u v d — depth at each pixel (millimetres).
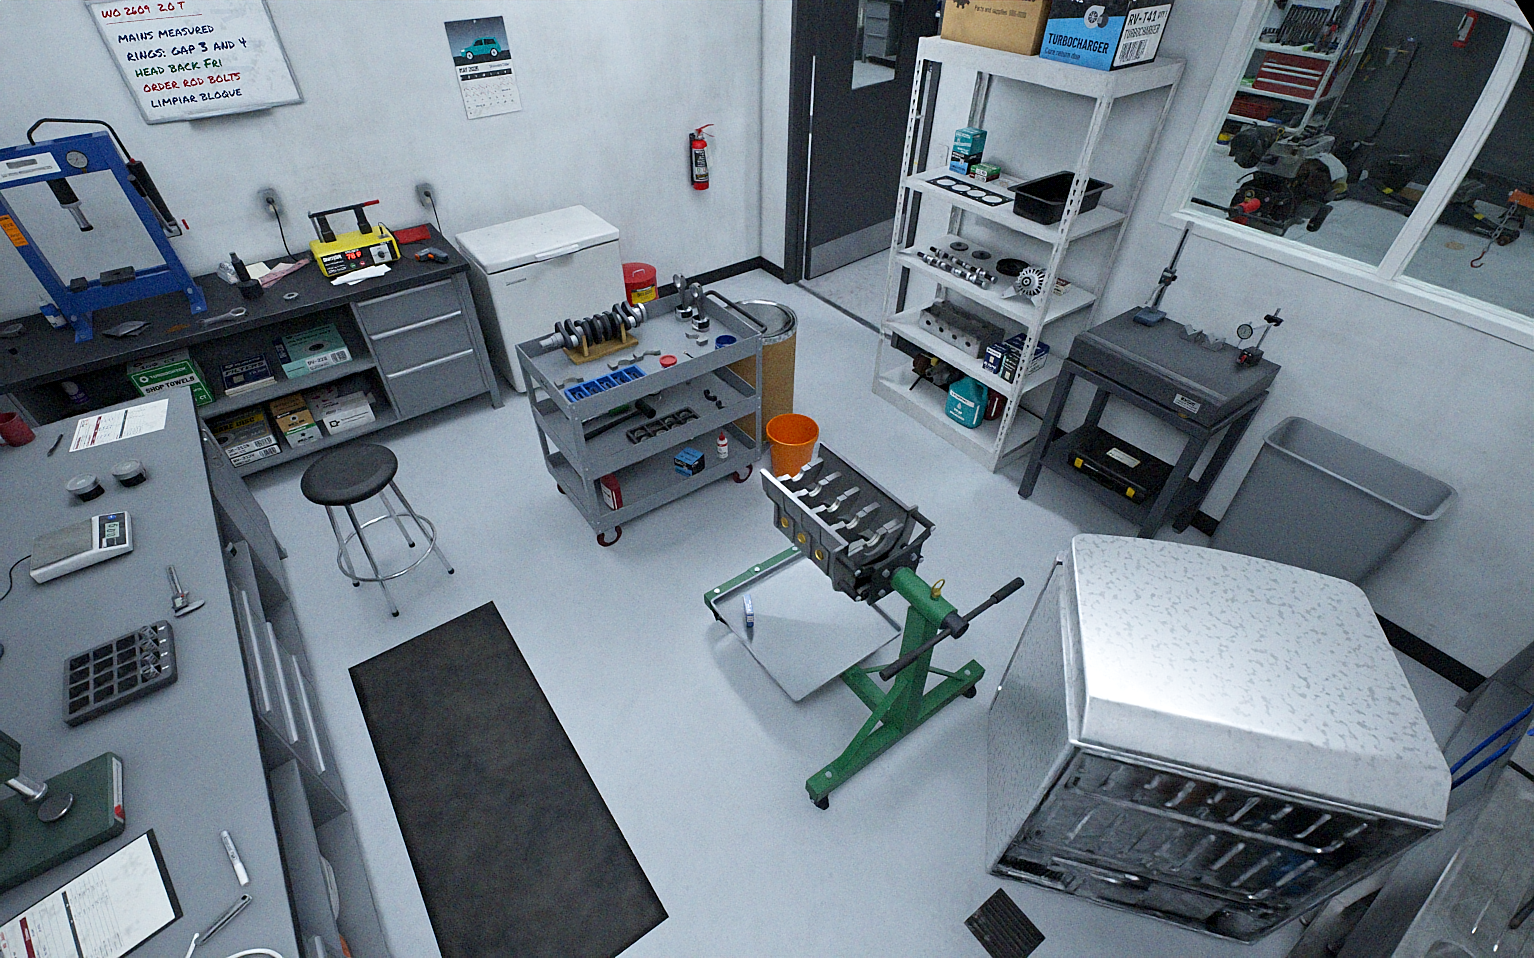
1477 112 2023
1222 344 2774
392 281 3314
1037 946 2026
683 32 4081
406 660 2770
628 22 3877
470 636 2853
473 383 3890
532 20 3603
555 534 3298
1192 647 1646
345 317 3835
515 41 3613
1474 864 1345
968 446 3663
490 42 3547
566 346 2915
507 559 3183
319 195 3496
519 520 3371
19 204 2897
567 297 3935
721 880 2169
